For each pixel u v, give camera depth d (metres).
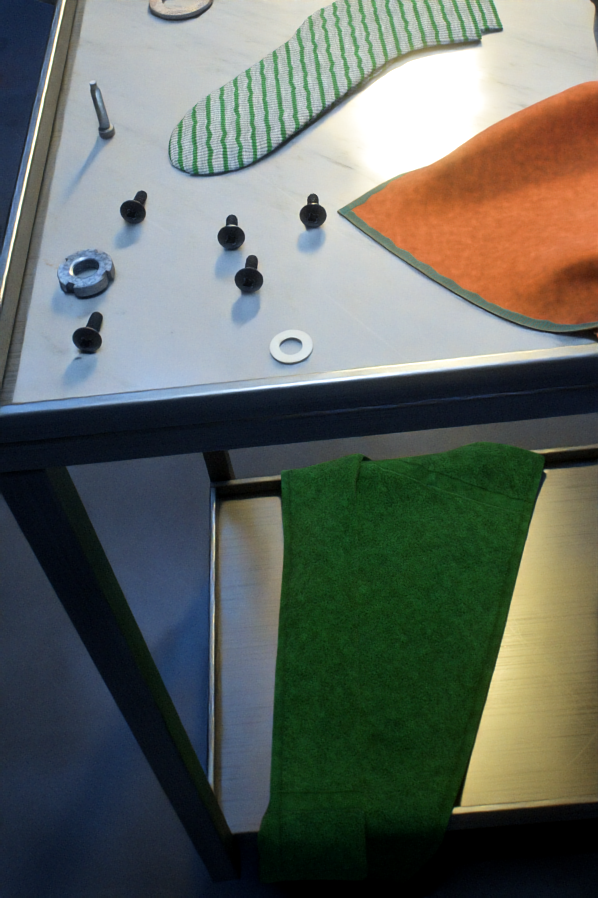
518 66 0.612
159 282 0.513
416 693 0.993
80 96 0.638
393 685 1.001
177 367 0.472
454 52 0.630
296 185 0.555
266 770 0.961
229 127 0.588
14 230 0.524
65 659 1.216
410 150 0.567
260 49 0.655
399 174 0.551
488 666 1.004
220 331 0.485
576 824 1.035
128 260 0.527
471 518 1.121
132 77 0.647
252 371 0.466
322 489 1.146
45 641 1.235
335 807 0.901
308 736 0.962
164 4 0.707
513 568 1.075
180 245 0.531
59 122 0.622
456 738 0.959
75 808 1.096
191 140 0.585
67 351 0.486
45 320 0.503
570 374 0.435
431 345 0.466
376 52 0.627
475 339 0.465
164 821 1.078
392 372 0.432
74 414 0.438
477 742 0.959
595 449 1.151
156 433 0.451
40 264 0.532
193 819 0.798
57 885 1.045
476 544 1.099
